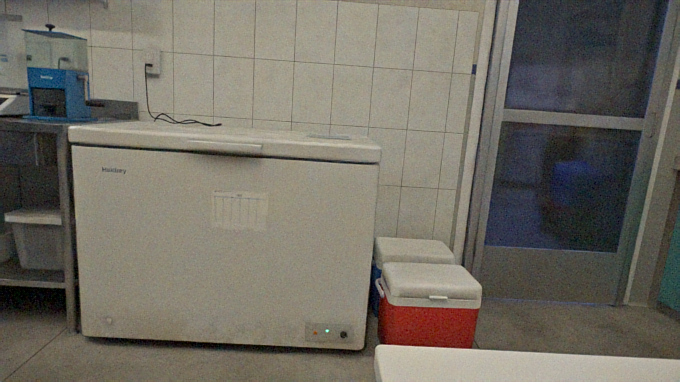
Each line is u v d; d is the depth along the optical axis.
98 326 1.601
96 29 2.016
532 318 2.109
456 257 2.274
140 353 1.602
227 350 1.660
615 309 2.281
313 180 1.506
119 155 1.474
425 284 1.598
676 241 2.191
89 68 2.051
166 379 1.465
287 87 2.088
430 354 0.431
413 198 2.214
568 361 0.436
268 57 2.058
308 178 1.504
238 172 1.495
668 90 2.083
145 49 2.006
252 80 2.078
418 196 2.213
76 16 2.003
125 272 1.560
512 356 0.438
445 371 0.404
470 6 2.031
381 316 1.761
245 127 2.123
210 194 1.508
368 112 2.121
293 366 1.588
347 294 1.596
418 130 2.146
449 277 1.684
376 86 2.096
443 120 2.137
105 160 1.477
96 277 1.562
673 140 2.181
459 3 2.027
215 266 1.563
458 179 2.199
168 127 1.698
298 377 1.526
